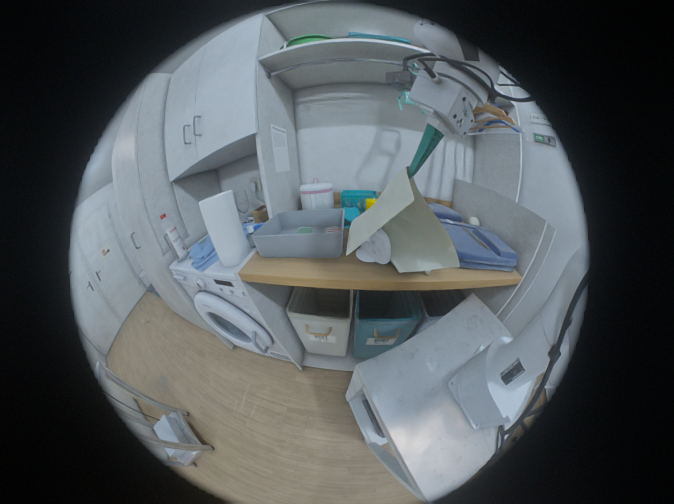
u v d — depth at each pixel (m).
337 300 1.094
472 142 0.412
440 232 0.224
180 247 0.472
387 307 1.066
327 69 0.271
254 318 0.557
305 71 0.275
